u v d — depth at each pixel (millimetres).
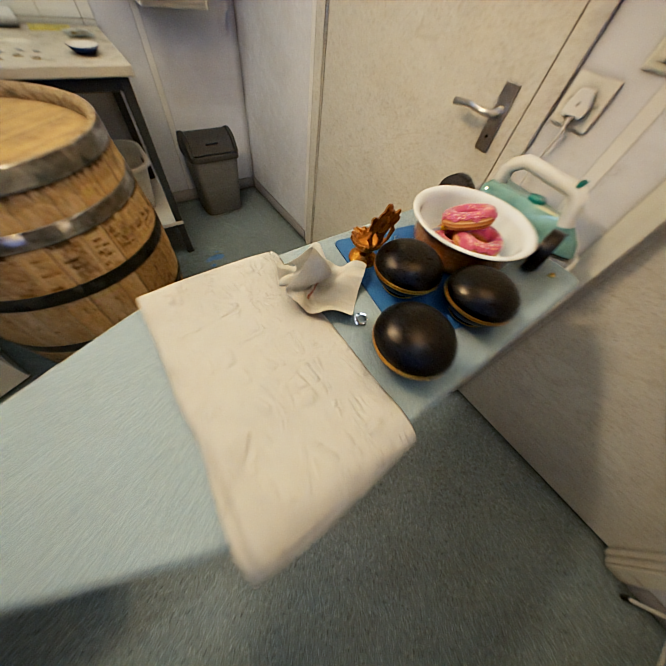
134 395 328
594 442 929
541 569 995
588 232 669
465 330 450
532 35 607
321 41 1068
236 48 1580
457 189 567
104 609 812
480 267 424
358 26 931
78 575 236
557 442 1043
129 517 262
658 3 469
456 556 987
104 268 805
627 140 558
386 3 827
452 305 421
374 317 443
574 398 921
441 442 1217
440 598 916
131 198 843
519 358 1024
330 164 1356
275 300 435
